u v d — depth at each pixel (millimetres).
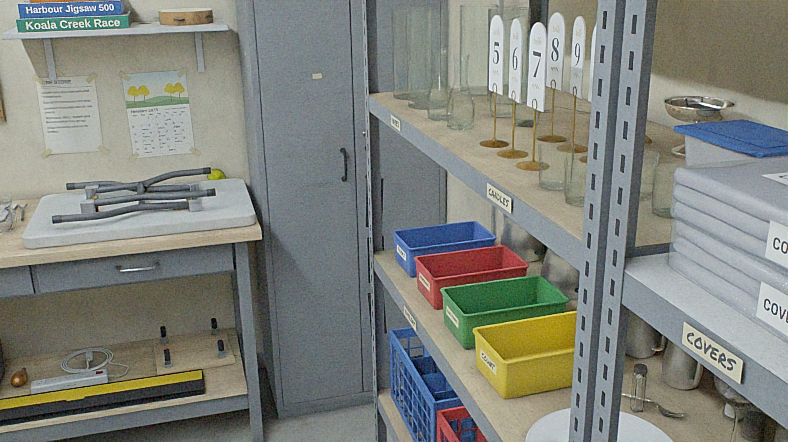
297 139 2799
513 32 1340
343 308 3063
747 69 1363
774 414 674
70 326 3246
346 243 2979
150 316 3328
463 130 1592
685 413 1373
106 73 2975
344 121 2826
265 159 2790
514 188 1200
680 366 1453
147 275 2657
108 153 3070
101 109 3011
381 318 2255
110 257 2603
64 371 3055
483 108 1810
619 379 983
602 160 904
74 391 2825
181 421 3144
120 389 2833
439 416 1807
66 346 3268
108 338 3308
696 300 809
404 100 1924
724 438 1324
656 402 1407
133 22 2945
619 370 978
